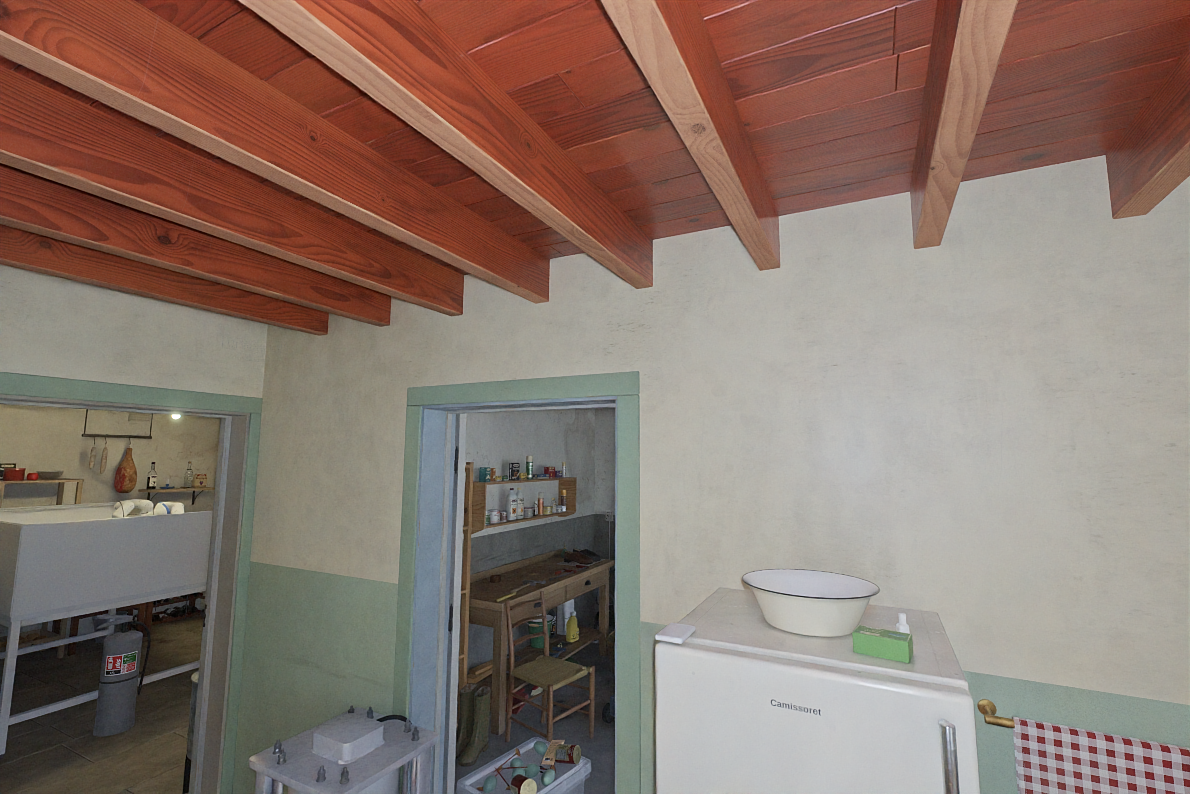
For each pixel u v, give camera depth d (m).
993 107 1.185
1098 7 0.923
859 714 0.962
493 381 2.160
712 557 1.708
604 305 1.980
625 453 1.865
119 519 3.848
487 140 1.084
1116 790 1.175
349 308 2.290
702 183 1.522
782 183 1.518
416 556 2.263
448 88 0.986
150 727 3.676
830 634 1.174
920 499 1.471
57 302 2.155
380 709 2.264
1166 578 1.237
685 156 1.386
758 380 1.700
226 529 2.767
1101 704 1.265
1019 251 1.428
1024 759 1.250
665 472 1.807
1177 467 1.248
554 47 1.020
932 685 0.940
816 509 1.586
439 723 2.305
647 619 1.782
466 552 3.723
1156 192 1.211
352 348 2.580
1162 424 1.267
